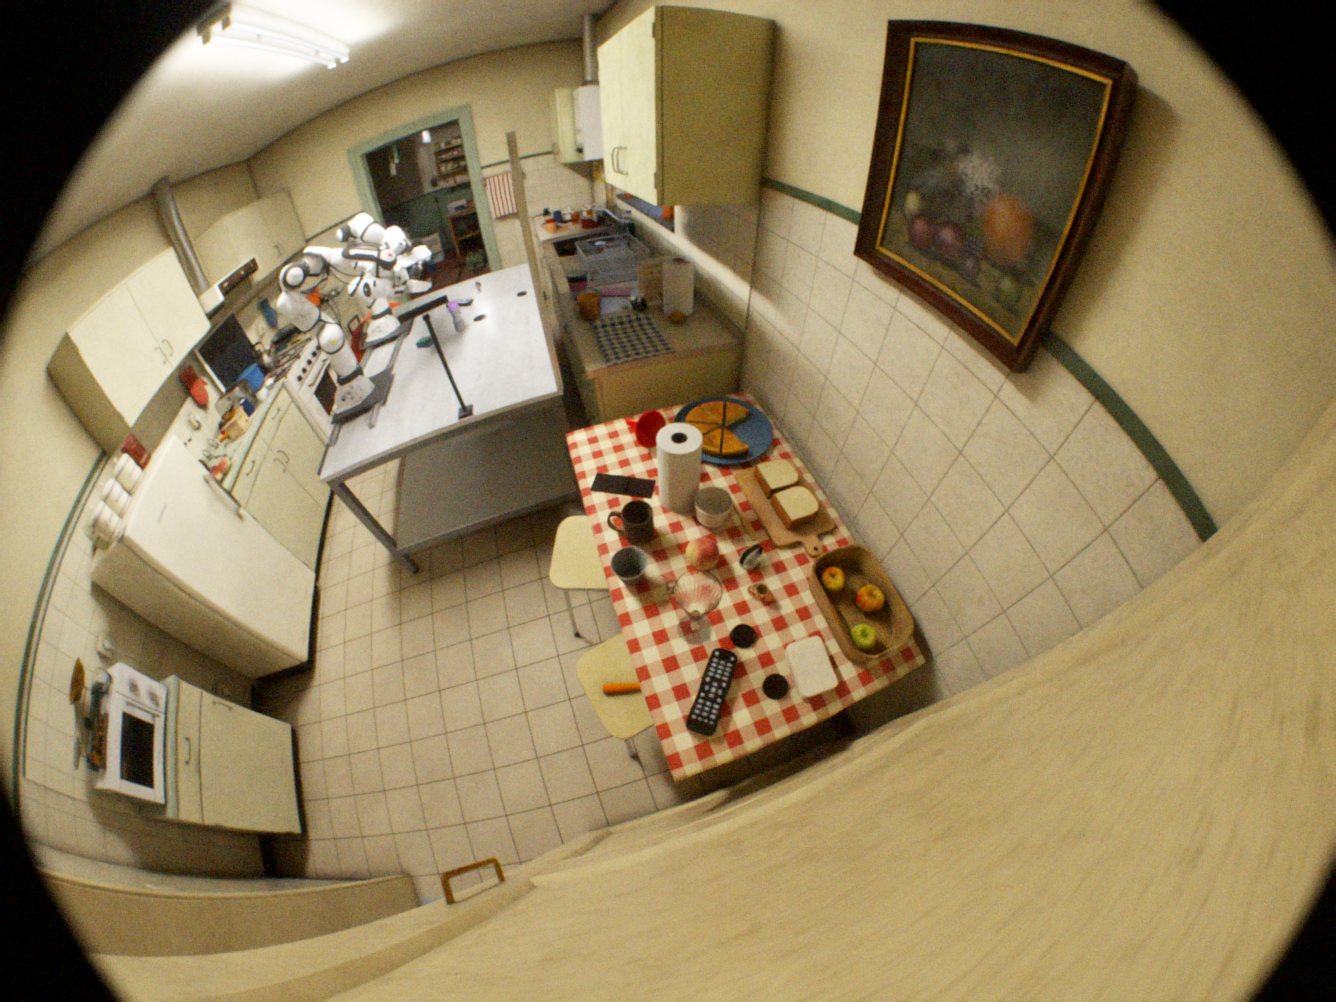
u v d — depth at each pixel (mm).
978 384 581
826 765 704
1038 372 451
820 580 969
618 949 173
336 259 915
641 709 1138
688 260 1311
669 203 877
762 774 1216
